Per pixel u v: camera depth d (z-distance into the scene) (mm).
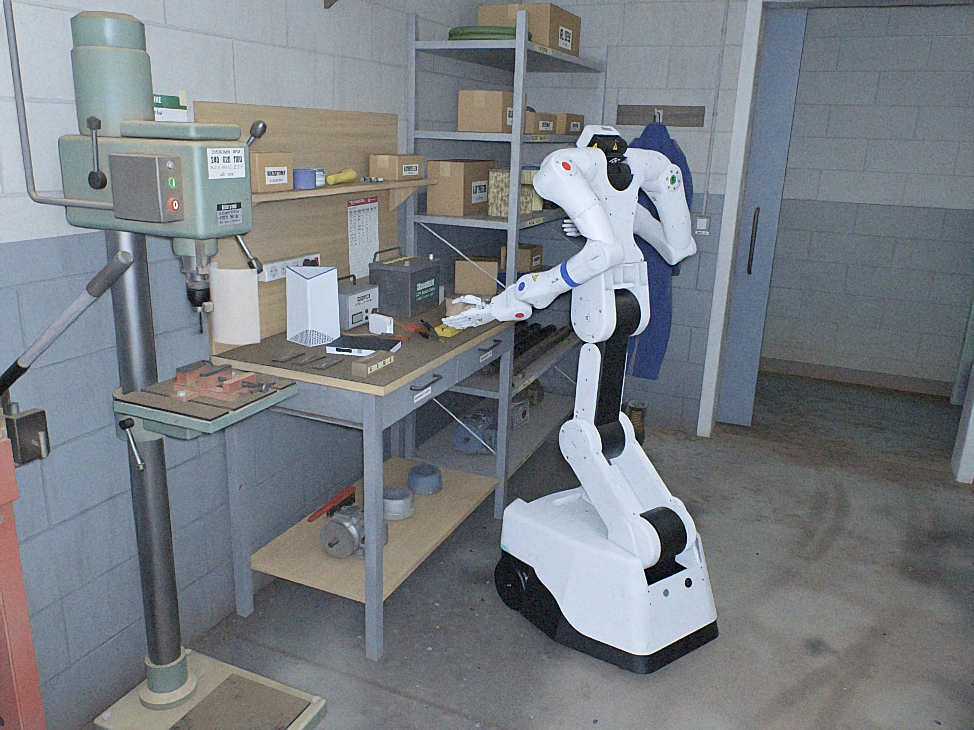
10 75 1653
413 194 3246
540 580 2459
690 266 4080
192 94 2121
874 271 5087
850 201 5044
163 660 2077
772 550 3106
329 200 2737
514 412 3916
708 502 3496
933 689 2344
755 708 2240
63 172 1710
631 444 2520
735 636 2561
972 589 2881
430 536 2754
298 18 2477
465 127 3159
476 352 2755
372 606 2333
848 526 3322
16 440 1443
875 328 5168
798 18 3811
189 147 1556
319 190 2373
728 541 3164
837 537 3226
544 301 2347
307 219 2637
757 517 3373
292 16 2450
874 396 5044
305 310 2410
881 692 2323
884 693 2319
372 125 2920
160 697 2084
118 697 2187
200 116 2132
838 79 4903
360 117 2840
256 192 2171
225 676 2214
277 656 2389
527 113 3344
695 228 3978
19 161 1698
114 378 2016
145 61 1679
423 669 2354
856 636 2583
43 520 1882
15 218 1708
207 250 1693
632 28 3908
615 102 4030
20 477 1809
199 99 2146
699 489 3623
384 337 2539
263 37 2343
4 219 1686
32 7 1676
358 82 2831
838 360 5309
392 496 2878
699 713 2213
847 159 4992
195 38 2102
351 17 2736
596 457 2423
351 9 2729
